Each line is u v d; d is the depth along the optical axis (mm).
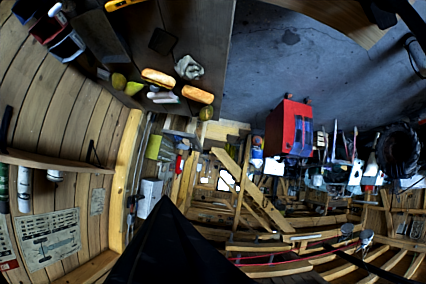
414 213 1243
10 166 153
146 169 1570
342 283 1379
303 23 829
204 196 6637
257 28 1018
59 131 440
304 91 1733
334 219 4517
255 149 4360
